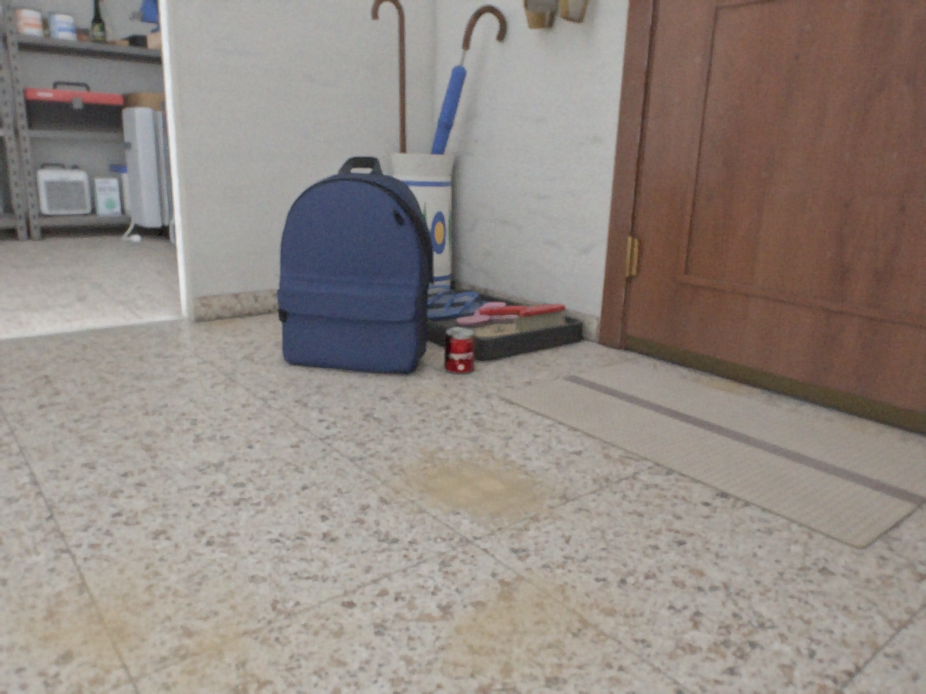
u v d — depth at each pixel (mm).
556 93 1842
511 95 1970
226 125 1849
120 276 2514
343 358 1526
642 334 1734
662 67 1587
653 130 1629
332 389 1421
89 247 3158
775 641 720
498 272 2116
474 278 2207
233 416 1262
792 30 1357
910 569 857
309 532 892
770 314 1471
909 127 1228
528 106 1926
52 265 2684
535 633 719
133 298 2173
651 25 1589
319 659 671
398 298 1452
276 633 705
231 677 645
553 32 1821
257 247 1979
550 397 1407
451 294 2152
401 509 957
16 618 714
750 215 1475
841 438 1249
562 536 903
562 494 1015
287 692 629
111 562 814
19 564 804
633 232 1712
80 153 3704
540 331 1738
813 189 1368
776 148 1413
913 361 1274
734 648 707
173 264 2798
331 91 2014
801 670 680
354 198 1450
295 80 1939
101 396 1337
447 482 1037
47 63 3524
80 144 3695
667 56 1574
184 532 882
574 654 690
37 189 3371
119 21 3681
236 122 1864
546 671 666
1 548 834
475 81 2077
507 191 2037
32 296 2152
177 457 1090
